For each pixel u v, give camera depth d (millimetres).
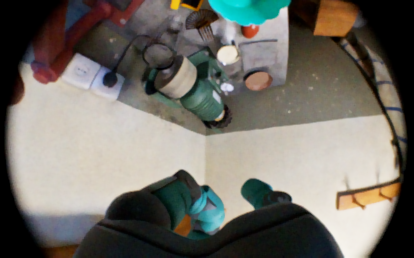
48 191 89
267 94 562
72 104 161
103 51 215
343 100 314
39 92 79
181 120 548
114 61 255
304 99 443
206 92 341
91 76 180
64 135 144
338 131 324
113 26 199
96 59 201
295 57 487
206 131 731
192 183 67
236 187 553
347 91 298
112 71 215
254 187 89
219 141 667
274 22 212
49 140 110
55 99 119
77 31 86
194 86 337
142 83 362
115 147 267
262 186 85
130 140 314
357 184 219
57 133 129
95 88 194
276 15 134
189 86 283
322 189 325
